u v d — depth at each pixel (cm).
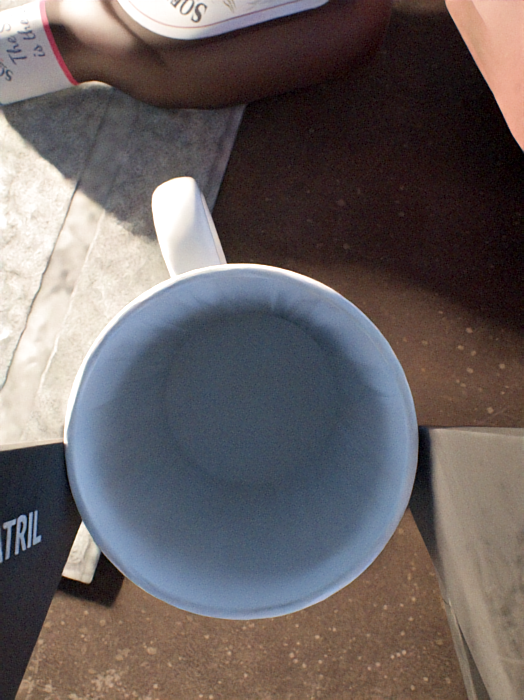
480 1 17.3
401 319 26.2
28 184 26.3
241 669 23.4
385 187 27.3
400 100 28.1
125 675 23.3
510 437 6.7
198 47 21.8
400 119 27.9
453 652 23.8
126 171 26.6
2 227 25.9
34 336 25.1
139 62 22.5
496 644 7.2
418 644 23.8
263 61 22.5
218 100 24.3
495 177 27.6
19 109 27.0
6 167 26.5
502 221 27.2
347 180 27.3
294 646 23.6
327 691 23.4
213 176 26.7
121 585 23.8
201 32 21.6
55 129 26.9
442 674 23.6
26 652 8.0
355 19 21.8
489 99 28.3
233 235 26.6
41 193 26.3
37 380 24.8
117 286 25.6
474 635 7.9
